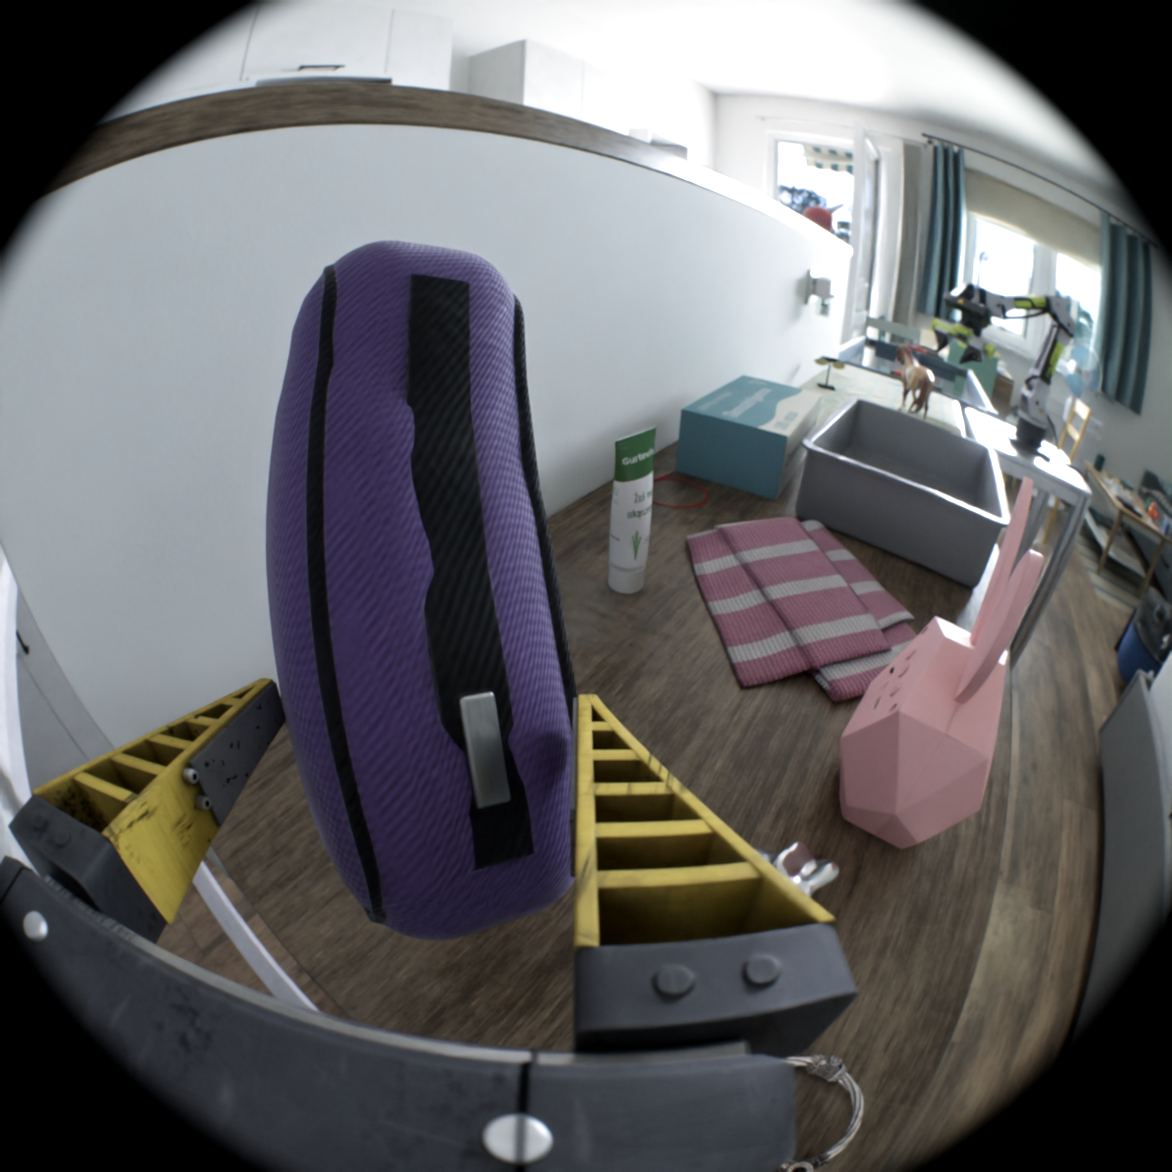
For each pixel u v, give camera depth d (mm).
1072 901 692
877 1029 137
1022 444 1004
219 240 161
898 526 421
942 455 574
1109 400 2214
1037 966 592
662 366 553
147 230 126
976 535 373
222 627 246
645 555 370
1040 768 1063
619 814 86
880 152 2512
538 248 336
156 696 216
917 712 175
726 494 521
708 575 398
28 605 136
